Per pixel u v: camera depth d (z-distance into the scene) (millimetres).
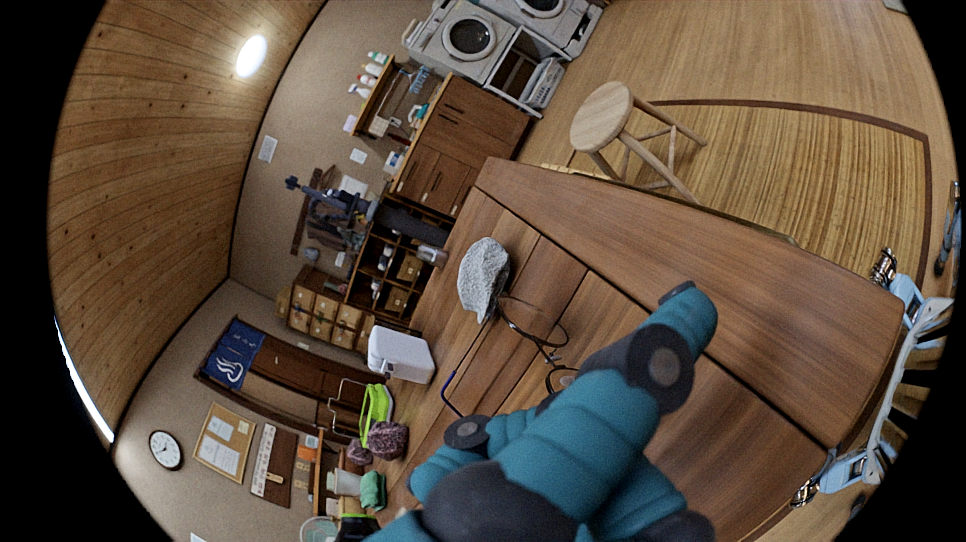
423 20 2274
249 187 2160
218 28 785
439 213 2634
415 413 325
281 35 1573
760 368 65
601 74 1747
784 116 568
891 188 184
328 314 2381
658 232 137
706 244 109
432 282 476
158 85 512
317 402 2638
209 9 595
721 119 824
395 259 2843
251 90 1601
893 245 170
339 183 2491
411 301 2930
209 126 1223
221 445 766
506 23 2074
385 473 341
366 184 2578
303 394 2545
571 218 211
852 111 306
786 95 559
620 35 1692
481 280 240
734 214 702
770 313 70
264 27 1270
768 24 605
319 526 641
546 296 201
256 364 2310
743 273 87
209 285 1816
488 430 50
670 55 1168
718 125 833
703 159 869
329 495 1033
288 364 2451
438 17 1900
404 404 378
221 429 876
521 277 240
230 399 1161
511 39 2162
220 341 1491
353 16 2041
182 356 1046
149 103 494
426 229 2098
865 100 244
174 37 451
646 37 1401
